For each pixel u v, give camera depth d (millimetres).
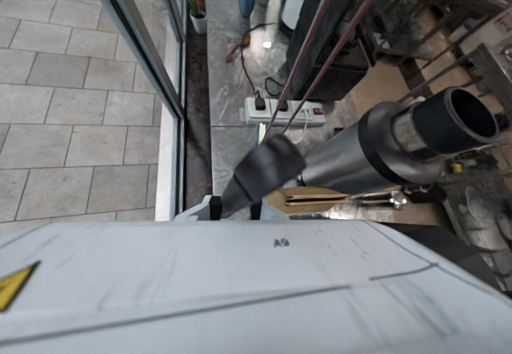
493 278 187
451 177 1657
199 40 1195
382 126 236
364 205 512
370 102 2031
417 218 1635
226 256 54
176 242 58
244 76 559
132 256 50
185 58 1082
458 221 1487
